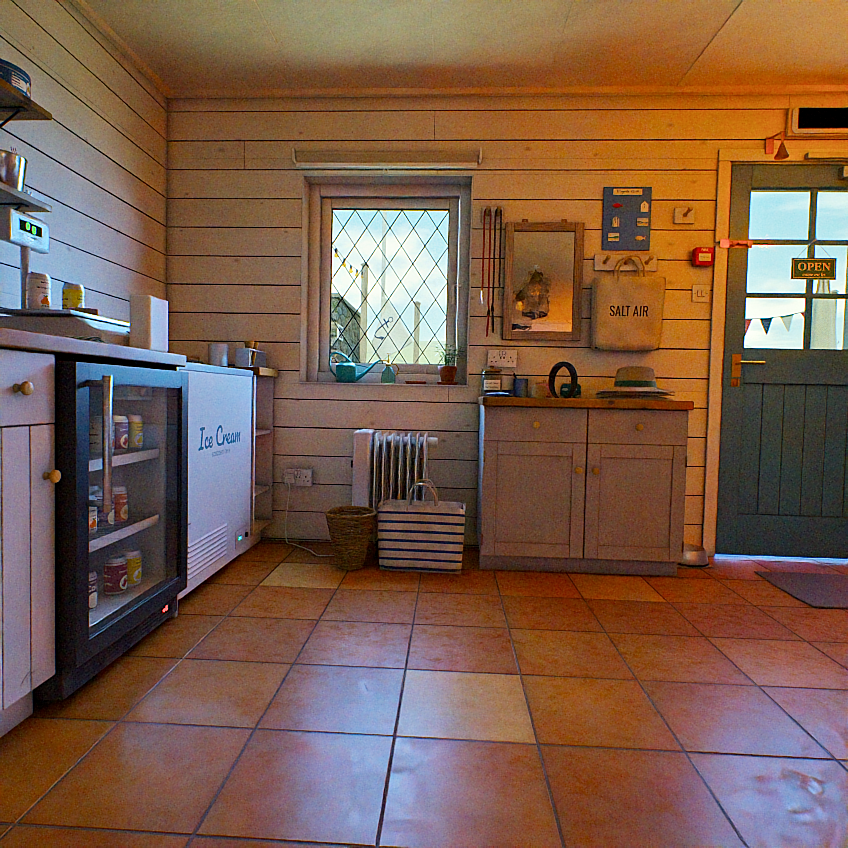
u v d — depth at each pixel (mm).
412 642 1858
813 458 2950
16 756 1241
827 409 2937
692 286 2933
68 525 1391
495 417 2582
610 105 2927
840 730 1409
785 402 2947
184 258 3077
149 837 1025
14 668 1262
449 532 2580
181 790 1147
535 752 1295
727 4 2253
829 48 2532
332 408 3064
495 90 2926
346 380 3063
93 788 1147
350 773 1210
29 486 1294
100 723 1371
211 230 3063
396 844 1021
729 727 1412
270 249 3050
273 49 2615
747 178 2904
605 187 2936
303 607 2142
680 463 2545
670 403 2513
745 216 2912
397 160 2936
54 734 1323
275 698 1500
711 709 1493
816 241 2894
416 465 2765
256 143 3033
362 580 2468
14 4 1986
